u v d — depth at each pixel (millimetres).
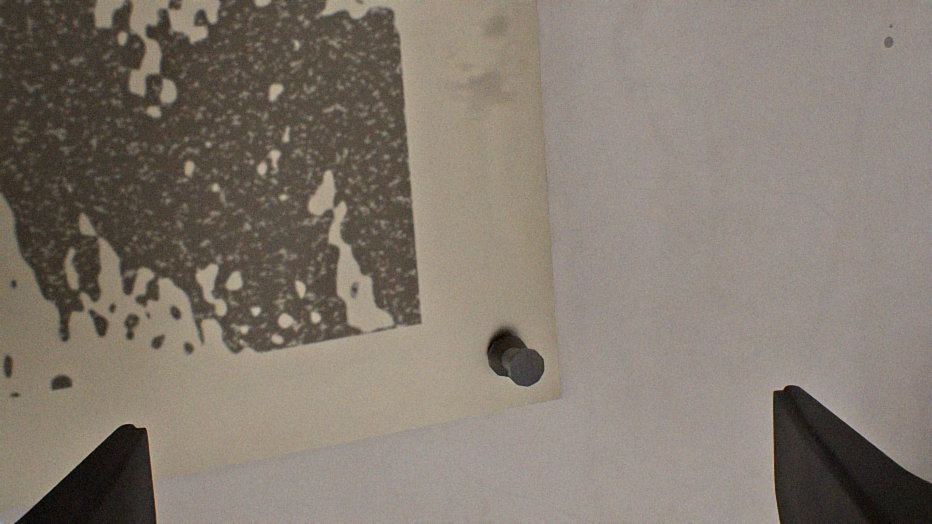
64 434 341
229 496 358
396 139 354
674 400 394
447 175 360
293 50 342
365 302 359
